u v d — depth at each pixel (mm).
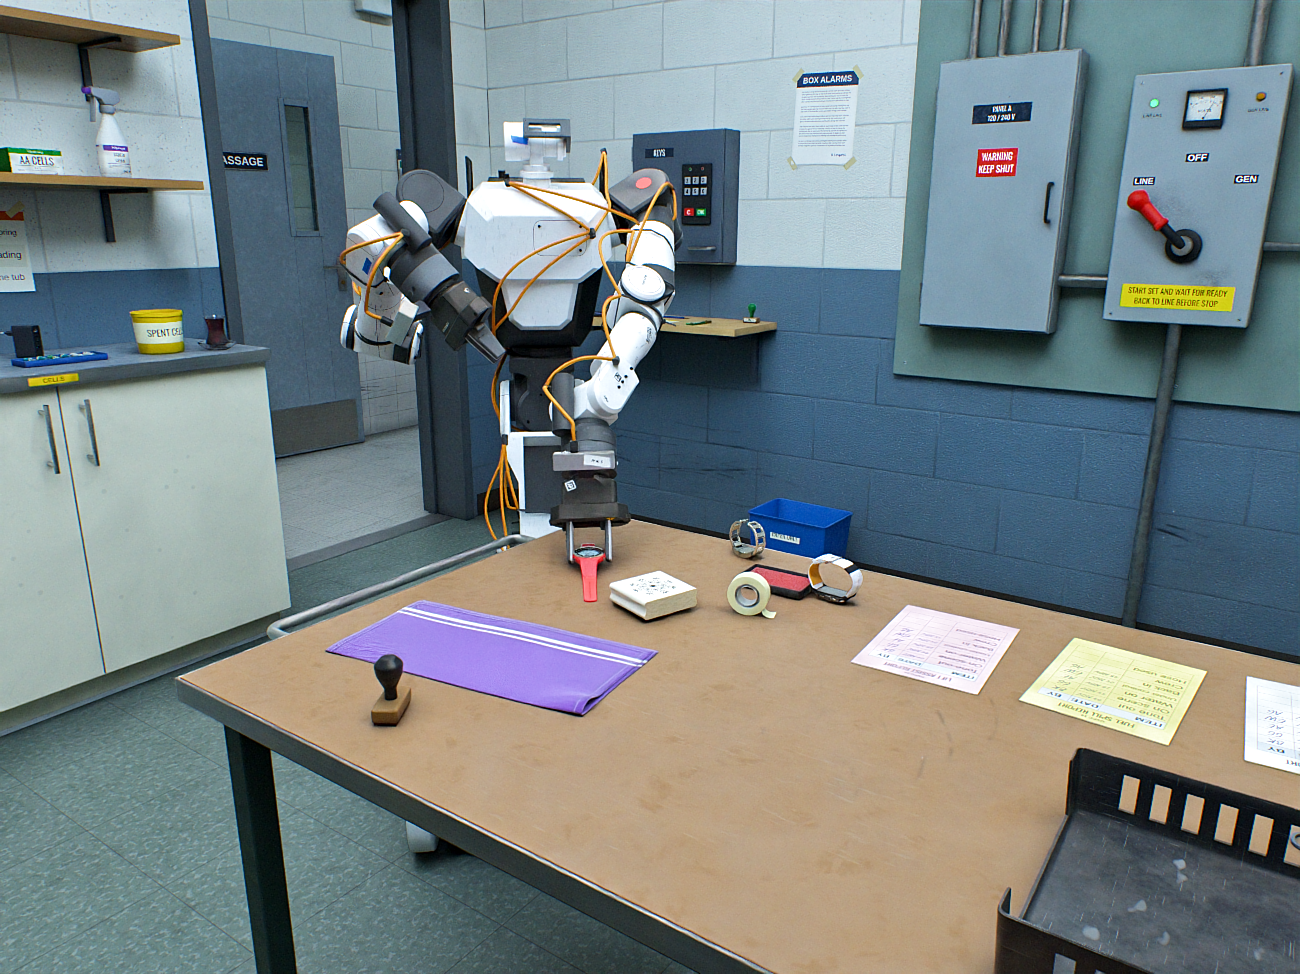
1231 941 679
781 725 979
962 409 2992
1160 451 2626
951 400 3005
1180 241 2380
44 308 2613
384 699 989
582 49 3510
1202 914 706
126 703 2520
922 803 847
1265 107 2259
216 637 2804
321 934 1703
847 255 3097
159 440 2501
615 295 1640
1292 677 1089
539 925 1727
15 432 2216
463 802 845
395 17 3678
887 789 868
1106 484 2794
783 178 3167
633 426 3767
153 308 2858
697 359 3523
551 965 1634
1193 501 2671
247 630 2886
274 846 1147
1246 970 653
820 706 1018
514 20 3660
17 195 2517
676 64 3301
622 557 1474
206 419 2600
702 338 3490
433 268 1445
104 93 2519
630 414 3762
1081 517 2856
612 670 1090
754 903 721
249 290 4863
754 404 3424
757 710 1009
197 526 2629
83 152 2631
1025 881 747
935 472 3091
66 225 2625
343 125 5278
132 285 2797
